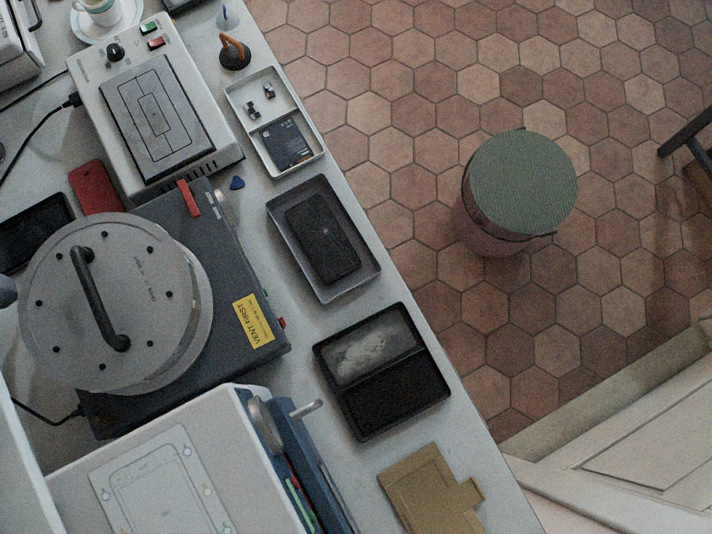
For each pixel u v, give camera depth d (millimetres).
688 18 2064
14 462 423
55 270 715
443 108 1958
